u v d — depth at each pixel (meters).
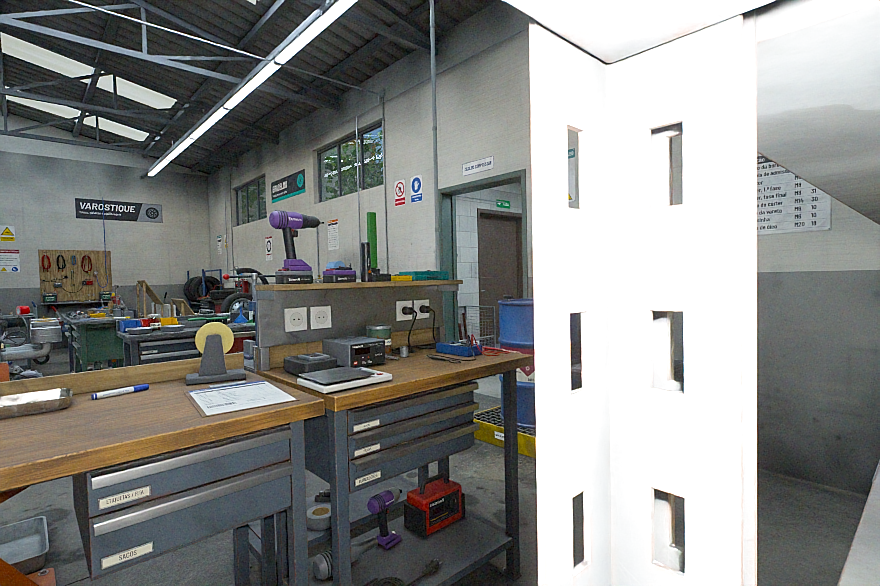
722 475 0.116
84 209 9.184
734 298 0.113
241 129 7.955
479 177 4.400
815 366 2.579
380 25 4.272
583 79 0.127
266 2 4.658
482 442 3.365
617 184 0.134
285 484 1.194
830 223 2.506
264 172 8.224
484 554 1.719
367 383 1.336
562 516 0.121
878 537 0.496
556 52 0.118
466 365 1.618
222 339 1.468
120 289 9.598
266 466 1.165
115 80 6.213
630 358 0.133
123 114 6.267
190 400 1.212
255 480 1.112
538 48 0.113
